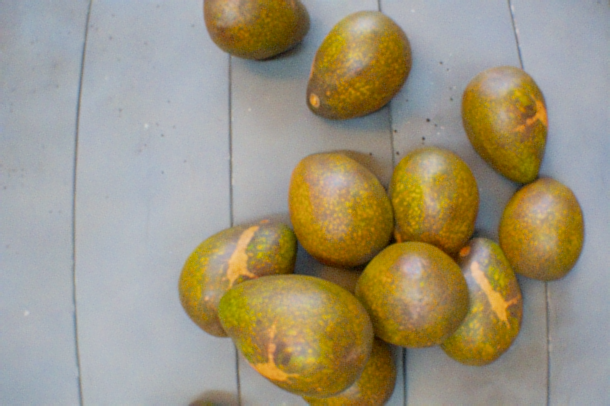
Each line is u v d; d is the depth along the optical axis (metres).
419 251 0.328
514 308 0.363
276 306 0.294
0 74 0.424
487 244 0.382
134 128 0.427
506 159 0.394
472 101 0.397
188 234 0.419
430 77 0.451
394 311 0.318
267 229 0.373
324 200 0.355
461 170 0.370
